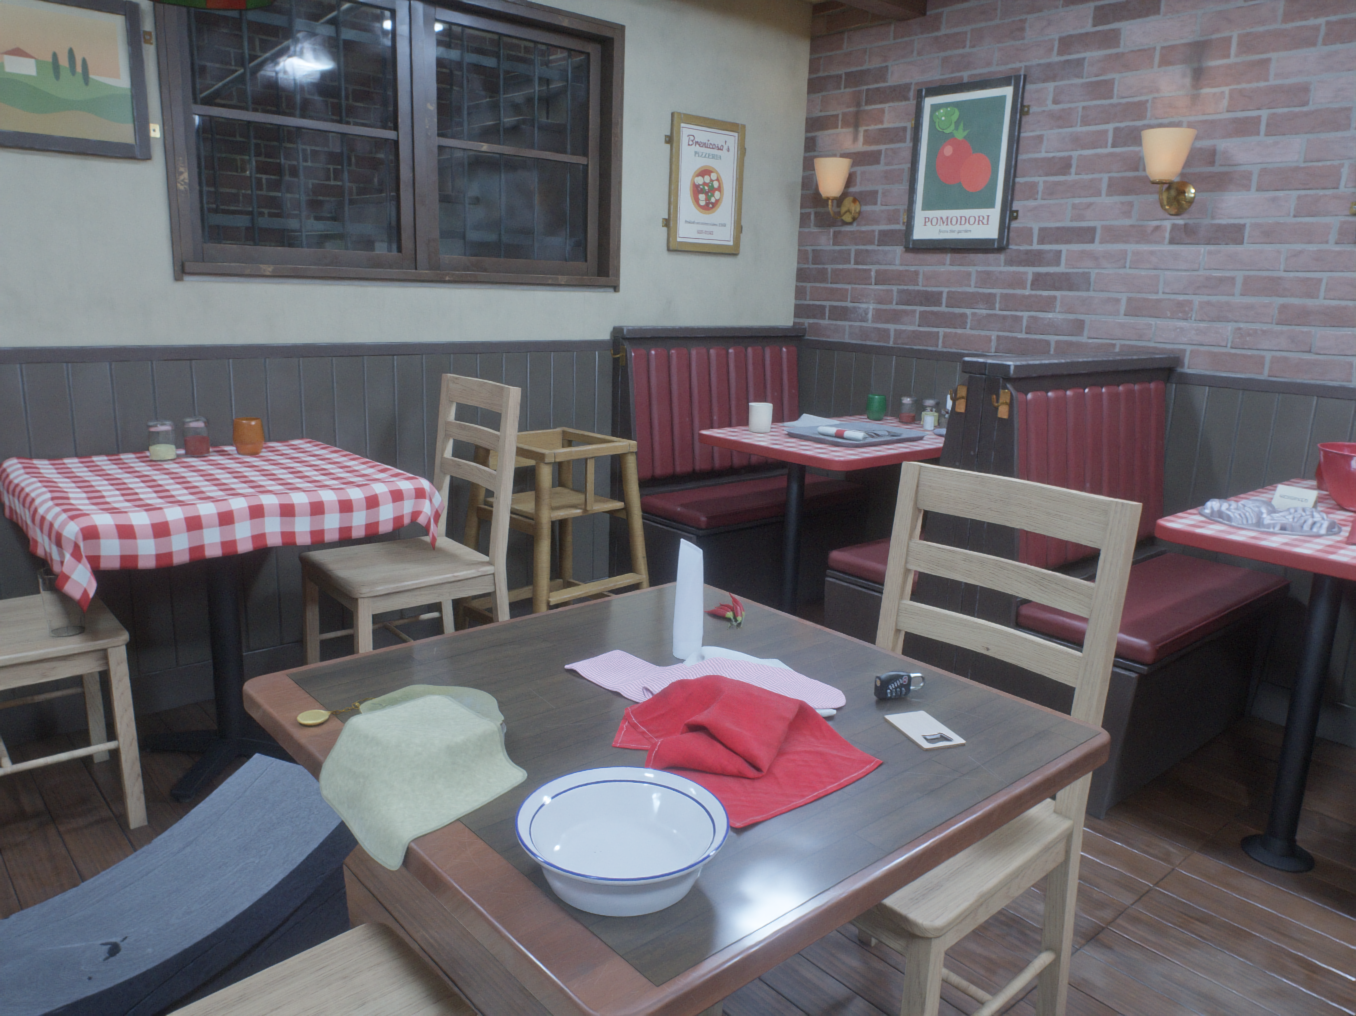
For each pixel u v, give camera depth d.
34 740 2.610
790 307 4.230
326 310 2.917
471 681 1.225
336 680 1.213
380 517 2.280
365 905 1.984
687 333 3.752
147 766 2.499
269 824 1.614
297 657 3.048
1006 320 3.509
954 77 3.546
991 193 3.473
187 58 2.609
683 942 0.755
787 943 0.781
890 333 3.888
